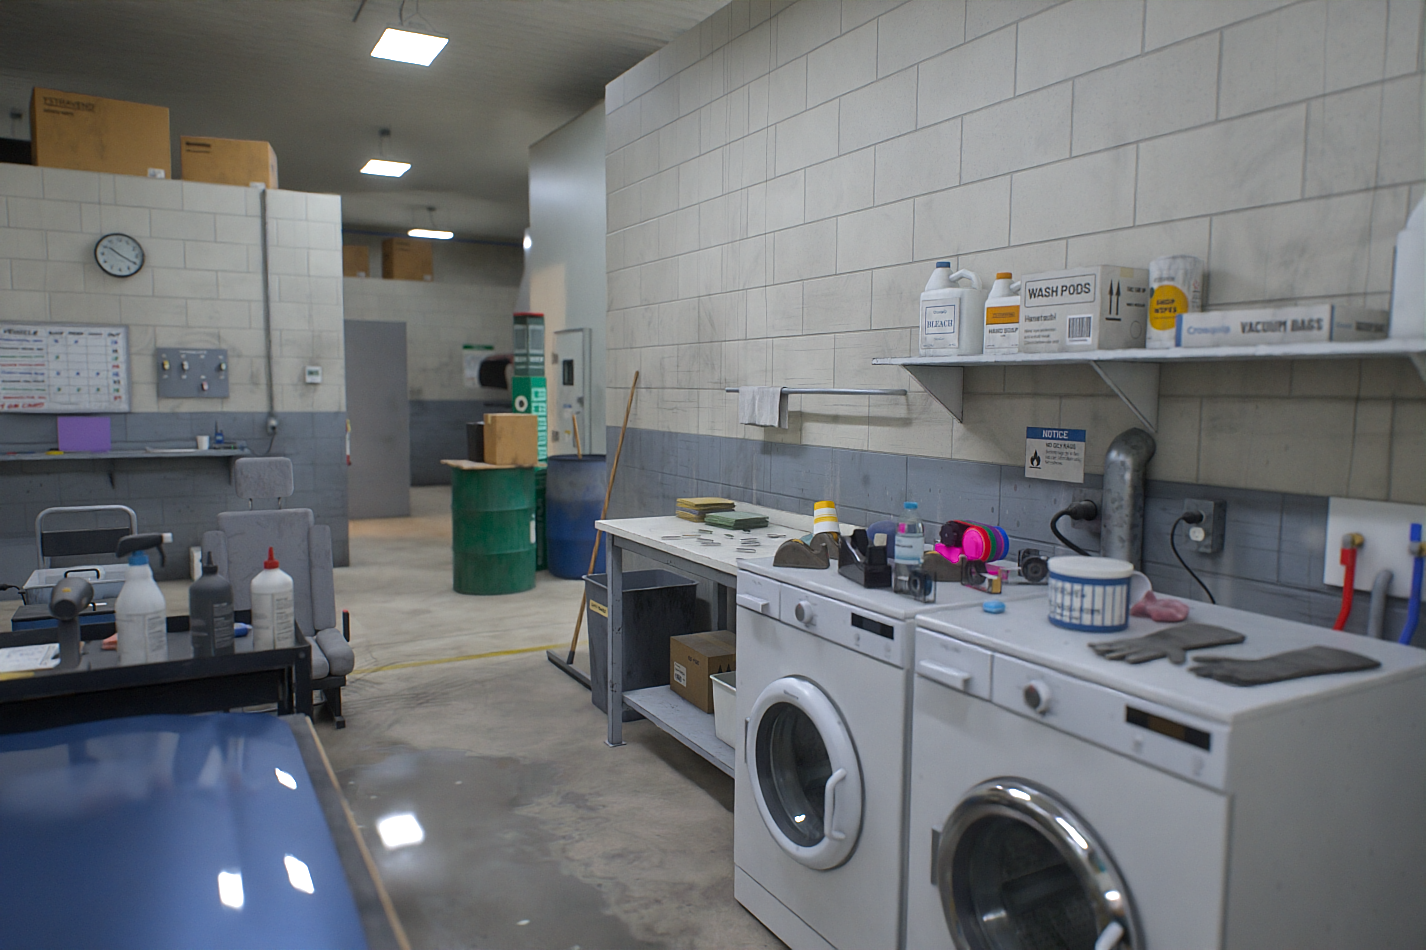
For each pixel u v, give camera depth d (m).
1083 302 2.287
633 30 7.680
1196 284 2.163
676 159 4.456
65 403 6.658
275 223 7.205
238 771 1.627
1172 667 1.638
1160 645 1.734
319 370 7.415
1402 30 1.856
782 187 3.712
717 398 4.210
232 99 9.583
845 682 2.225
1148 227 2.348
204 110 9.981
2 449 6.509
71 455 6.459
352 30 7.683
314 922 1.199
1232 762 1.423
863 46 3.258
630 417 5.006
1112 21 2.413
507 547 6.681
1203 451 2.245
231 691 2.108
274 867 1.315
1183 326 2.004
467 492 6.630
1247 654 1.723
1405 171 1.861
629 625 4.121
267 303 7.208
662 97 4.555
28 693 1.897
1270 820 1.485
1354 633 1.973
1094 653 1.720
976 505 2.883
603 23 7.542
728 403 4.130
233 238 7.079
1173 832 1.502
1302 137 2.025
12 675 1.958
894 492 3.207
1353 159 1.940
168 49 8.219
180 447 7.018
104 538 3.943
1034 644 1.778
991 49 2.764
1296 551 2.068
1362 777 1.606
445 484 13.879
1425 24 1.822
